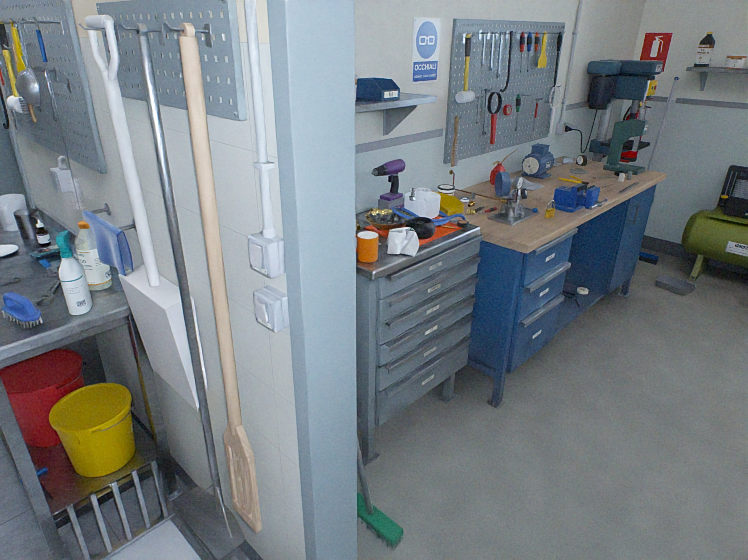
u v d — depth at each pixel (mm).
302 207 975
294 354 1140
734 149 3872
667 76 4034
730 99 3797
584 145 4015
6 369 2083
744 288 3846
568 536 1940
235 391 1293
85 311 1637
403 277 2000
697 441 2397
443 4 2394
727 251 3736
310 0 850
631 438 2412
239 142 1059
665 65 4021
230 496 1784
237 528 1638
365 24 2103
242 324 1307
